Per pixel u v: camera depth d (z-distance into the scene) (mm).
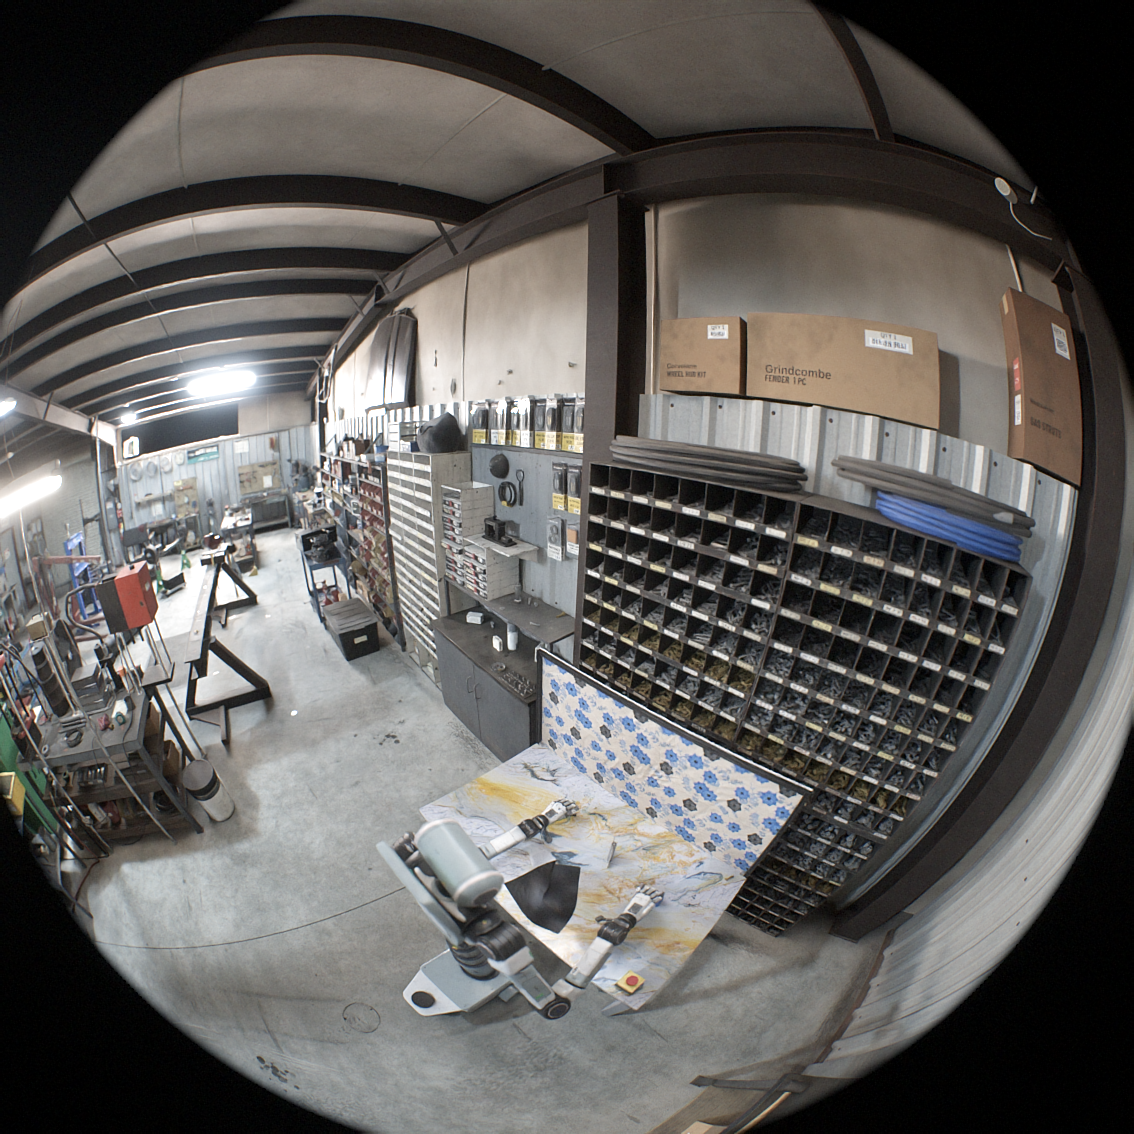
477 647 2508
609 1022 790
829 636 1071
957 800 719
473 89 744
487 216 1935
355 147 1031
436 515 2651
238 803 1692
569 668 1570
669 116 868
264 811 1726
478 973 903
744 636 1242
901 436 896
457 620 2836
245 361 4677
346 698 3070
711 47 326
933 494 648
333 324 4576
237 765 2008
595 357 1590
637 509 1469
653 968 735
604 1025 774
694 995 876
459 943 667
